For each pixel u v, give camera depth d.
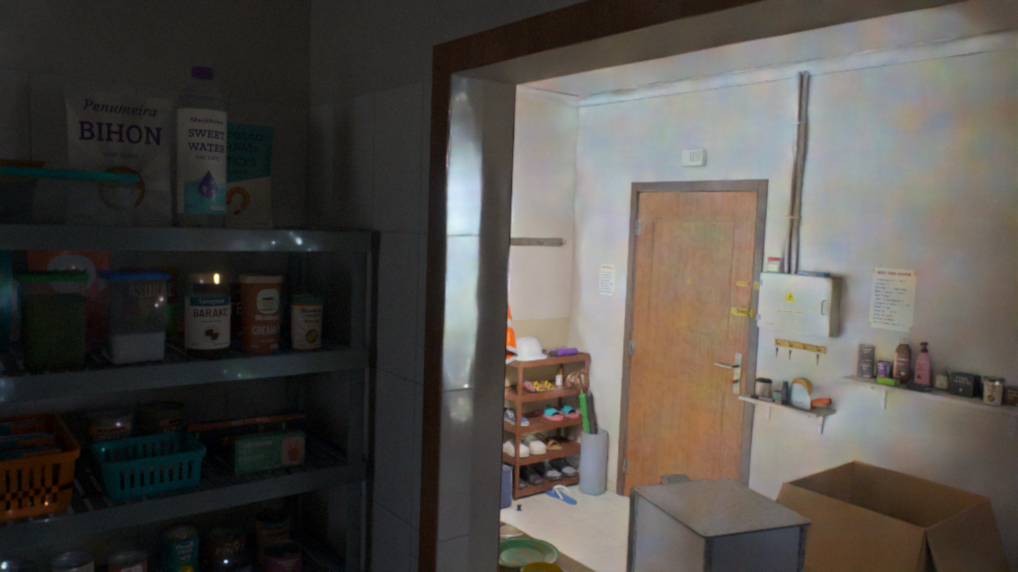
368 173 1.685
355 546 1.672
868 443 3.822
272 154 1.882
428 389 1.494
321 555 1.824
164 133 1.603
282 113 1.888
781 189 4.175
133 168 1.564
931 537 2.872
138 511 1.388
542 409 5.411
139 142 1.570
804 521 2.534
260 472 1.595
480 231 1.490
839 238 3.919
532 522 4.668
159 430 1.653
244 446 1.572
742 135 4.364
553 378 5.513
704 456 4.627
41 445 1.387
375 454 1.687
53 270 1.405
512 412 5.106
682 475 2.905
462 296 1.477
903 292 3.670
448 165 1.432
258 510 1.940
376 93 1.648
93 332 1.582
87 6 1.613
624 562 4.163
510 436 5.314
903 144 3.656
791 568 2.536
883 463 3.765
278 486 1.548
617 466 5.192
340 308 1.811
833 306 3.884
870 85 3.775
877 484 3.601
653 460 4.950
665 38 1.090
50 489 1.335
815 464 4.051
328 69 1.835
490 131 1.484
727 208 4.458
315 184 1.909
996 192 3.346
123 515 1.373
